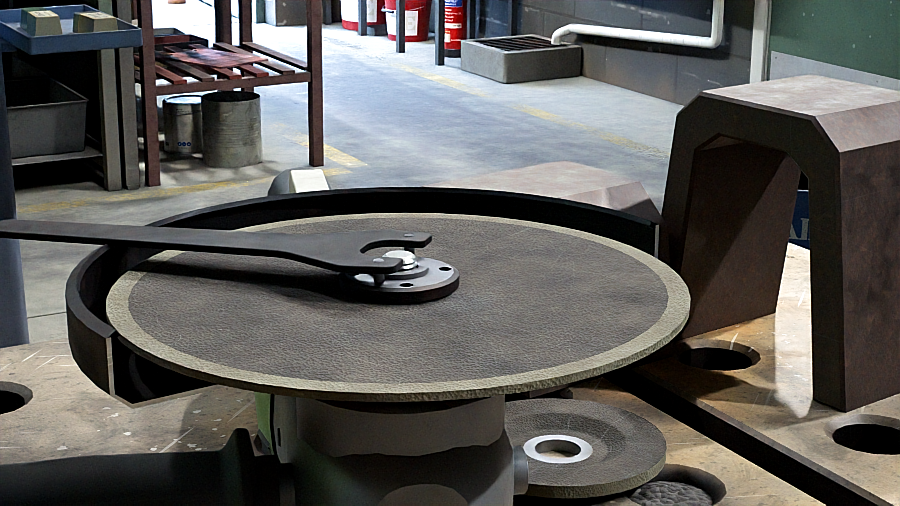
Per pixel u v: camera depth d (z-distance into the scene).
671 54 5.595
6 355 0.862
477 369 0.494
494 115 5.385
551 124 5.250
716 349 0.894
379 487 0.550
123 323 0.537
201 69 5.078
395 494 0.550
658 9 5.626
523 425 0.754
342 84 5.917
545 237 0.643
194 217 0.653
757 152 0.876
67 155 4.333
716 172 0.860
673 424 0.777
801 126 0.781
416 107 5.507
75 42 2.546
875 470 0.726
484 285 0.579
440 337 0.523
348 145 4.921
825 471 0.727
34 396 0.805
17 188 4.372
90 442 0.749
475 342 0.518
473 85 5.918
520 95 5.736
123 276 0.590
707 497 0.711
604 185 0.858
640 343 0.517
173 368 0.501
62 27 2.776
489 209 0.688
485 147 4.909
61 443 0.748
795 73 5.029
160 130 5.113
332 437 0.561
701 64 5.450
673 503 0.704
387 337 0.523
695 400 0.810
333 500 0.556
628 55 5.829
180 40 5.261
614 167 4.667
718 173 0.862
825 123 0.776
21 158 4.295
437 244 0.633
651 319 0.541
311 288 0.576
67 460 0.571
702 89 5.465
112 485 0.564
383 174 4.560
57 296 3.457
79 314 0.522
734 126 0.818
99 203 4.222
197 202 4.240
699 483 0.722
